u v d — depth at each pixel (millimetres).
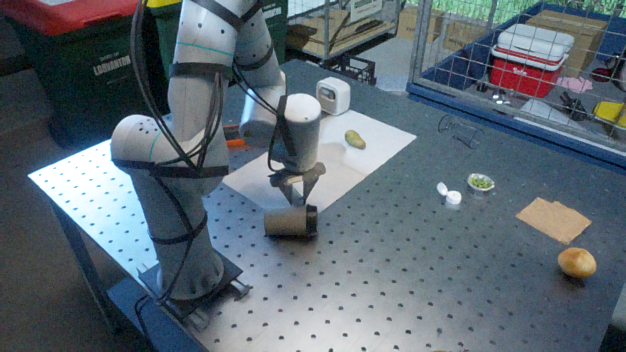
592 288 1088
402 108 1818
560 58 2534
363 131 1674
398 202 1347
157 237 927
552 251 1186
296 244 1208
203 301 1016
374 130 1680
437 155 1547
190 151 748
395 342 972
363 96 1903
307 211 1180
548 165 1498
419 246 1201
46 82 2801
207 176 786
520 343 970
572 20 2953
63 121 3012
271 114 1030
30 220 2585
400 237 1228
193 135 783
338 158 1533
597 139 1717
